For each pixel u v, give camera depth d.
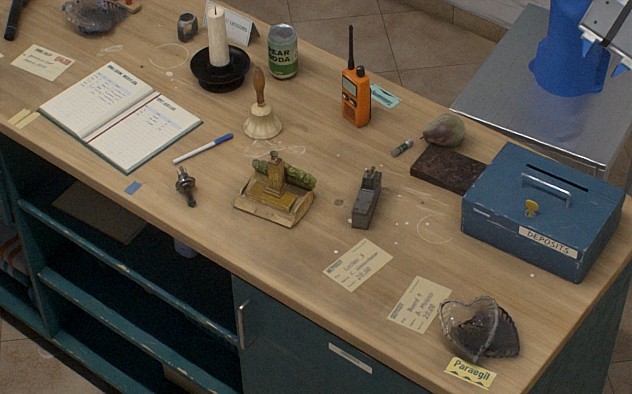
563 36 2.719
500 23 4.214
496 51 2.938
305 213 2.404
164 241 2.772
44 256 3.051
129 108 2.630
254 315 2.386
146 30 2.837
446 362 2.139
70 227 2.809
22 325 3.401
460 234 2.357
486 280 2.272
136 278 2.695
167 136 2.557
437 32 4.322
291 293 2.258
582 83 2.799
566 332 2.181
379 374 2.214
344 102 2.571
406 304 2.234
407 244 2.341
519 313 2.214
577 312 2.213
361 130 2.575
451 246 2.335
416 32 4.324
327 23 4.369
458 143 2.507
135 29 2.841
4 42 2.818
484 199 2.292
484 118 2.764
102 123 2.594
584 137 2.714
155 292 2.675
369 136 2.561
